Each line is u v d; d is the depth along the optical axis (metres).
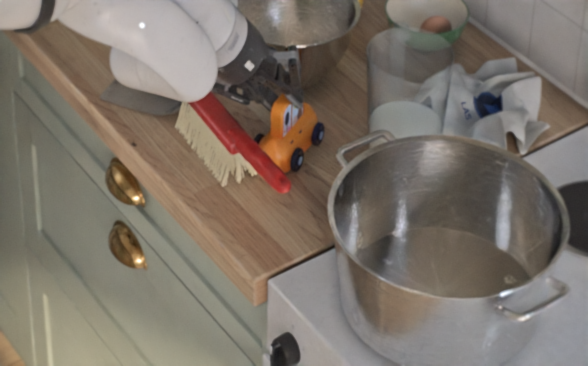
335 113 2.157
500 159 1.873
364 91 2.202
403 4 2.325
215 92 2.002
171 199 2.015
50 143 2.448
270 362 1.858
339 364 1.779
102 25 1.695
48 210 2.566
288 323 1.860
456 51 2.292
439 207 1.927
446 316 1.679
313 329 1.811
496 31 2.315
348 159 2.073
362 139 1.890
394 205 1.913
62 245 2.556
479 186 1.901
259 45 1.920
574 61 2.184
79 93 2.183
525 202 1.862
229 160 2.035
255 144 1.966
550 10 2.197
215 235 1.940
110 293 2.431
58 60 2.244
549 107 2.183
